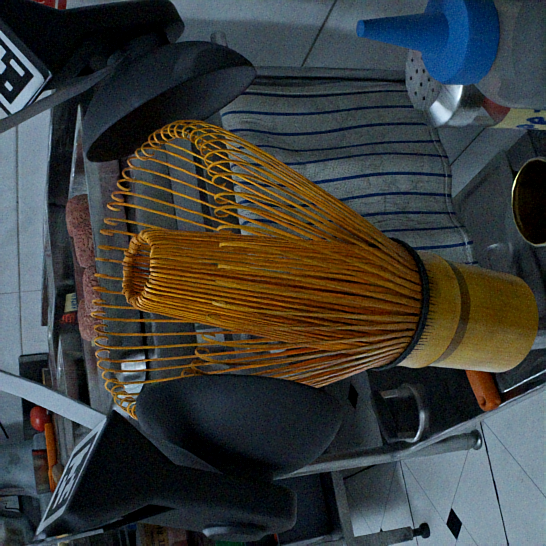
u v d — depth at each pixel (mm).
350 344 193
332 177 794
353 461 1756
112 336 798
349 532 2073
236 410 143
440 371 1542
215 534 150
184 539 3899
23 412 2404
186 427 146
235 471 151
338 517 2085
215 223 819
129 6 155
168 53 154
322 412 151
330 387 2698
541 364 1132
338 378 187
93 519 124
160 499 133
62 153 1074
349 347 194
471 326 205
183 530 3914
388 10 942
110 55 165
